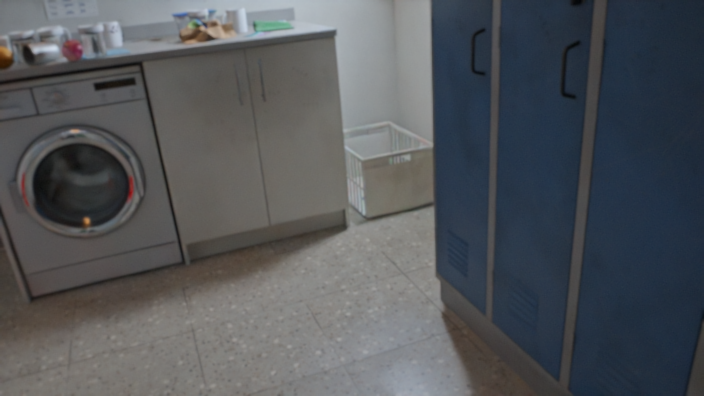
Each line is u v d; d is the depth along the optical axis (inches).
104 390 66.83
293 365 68.72
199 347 73.42
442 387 63.24
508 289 60.62
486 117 57.59
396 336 72.53
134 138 84.71
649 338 42.96
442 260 74.33
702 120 34.91
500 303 62.79
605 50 41.07
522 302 58.38
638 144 40.10
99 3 96.51
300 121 92.43
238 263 93.92
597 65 42.12
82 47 76.17
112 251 89.49
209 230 93.23
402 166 104.57
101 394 66.20
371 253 93.67
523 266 57.05
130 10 98.70
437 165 69.94
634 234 42.25
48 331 79.24
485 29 54.43
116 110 82.38
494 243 61.44
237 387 65.77
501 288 61.93
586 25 42.26
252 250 97.89
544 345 56.46
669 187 38.36
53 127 80.00
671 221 38.80
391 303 79.61
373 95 121.78
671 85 36.48
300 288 85.17
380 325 74.99
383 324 75.15
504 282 61.09
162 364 70.68
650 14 36.78
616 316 45.90
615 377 47.50
